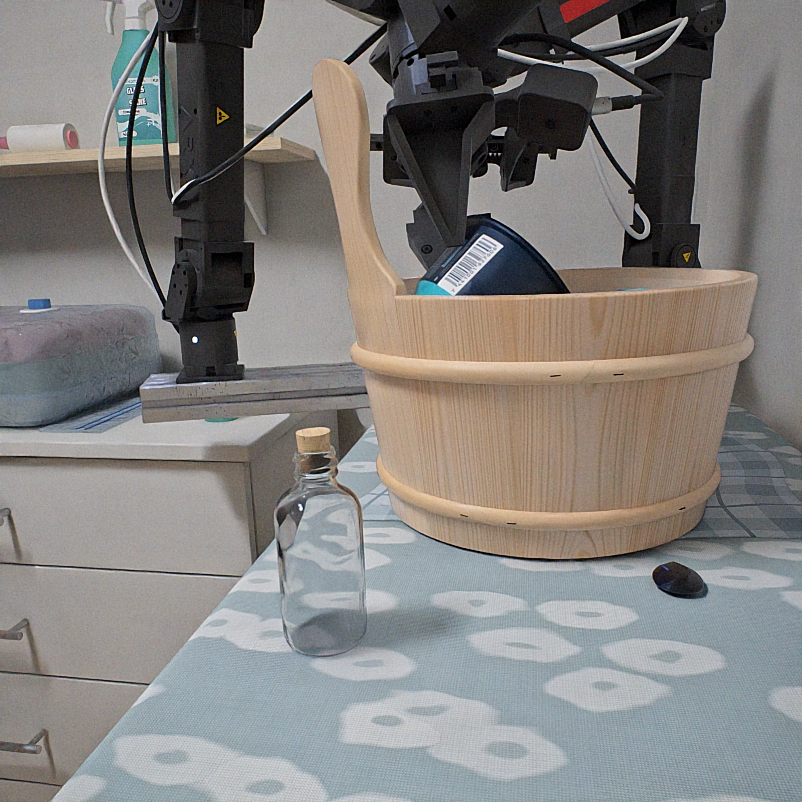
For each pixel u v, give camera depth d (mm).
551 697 289
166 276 1350
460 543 427
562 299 352
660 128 806
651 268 544
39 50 1296
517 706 284
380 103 1210
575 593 372
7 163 1164
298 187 1267
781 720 271
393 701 290
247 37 684
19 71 1312
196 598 966
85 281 1383
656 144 813
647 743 261
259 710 287
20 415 1001
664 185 810
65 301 1400
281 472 1040
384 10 504
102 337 1127
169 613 979
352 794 242
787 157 791
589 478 387
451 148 416
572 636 333
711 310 373
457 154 415
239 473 912
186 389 761
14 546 1001
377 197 1246
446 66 392
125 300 1377
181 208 727
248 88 1244
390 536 452
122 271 1364
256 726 278
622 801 235
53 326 1029
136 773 255
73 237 1367
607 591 373
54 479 964
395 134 404
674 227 817
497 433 387
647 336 362
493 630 340
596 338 359
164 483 935
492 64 669
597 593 372
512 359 368
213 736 273
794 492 504
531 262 388
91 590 994
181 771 255
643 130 828
